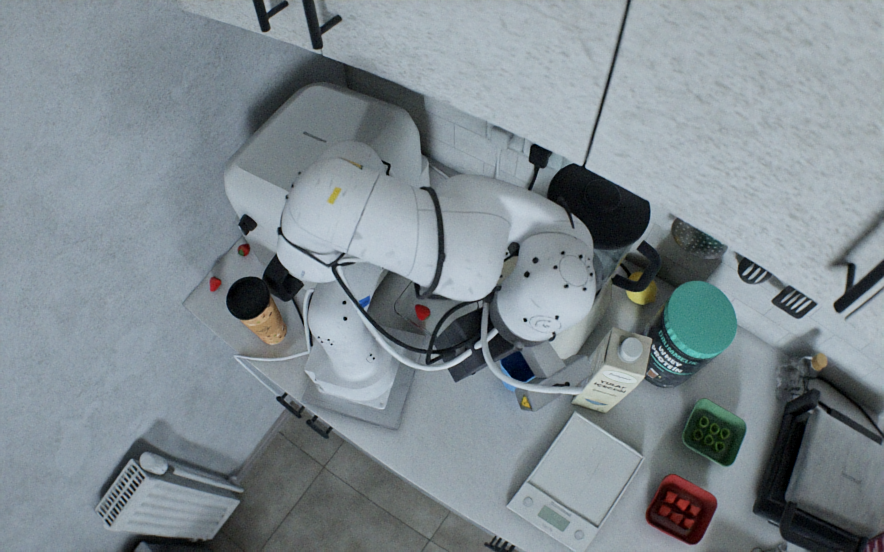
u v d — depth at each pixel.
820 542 0.679
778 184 0.328
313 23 0.446
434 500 1.503
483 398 0.906
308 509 1.606
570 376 0.529
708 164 0.361
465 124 1.018
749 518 0.757
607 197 0.651
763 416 0.856
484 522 0.794
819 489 0.662
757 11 0.242
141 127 0.708
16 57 0.443
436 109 1.032
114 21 0.556
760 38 0.254
